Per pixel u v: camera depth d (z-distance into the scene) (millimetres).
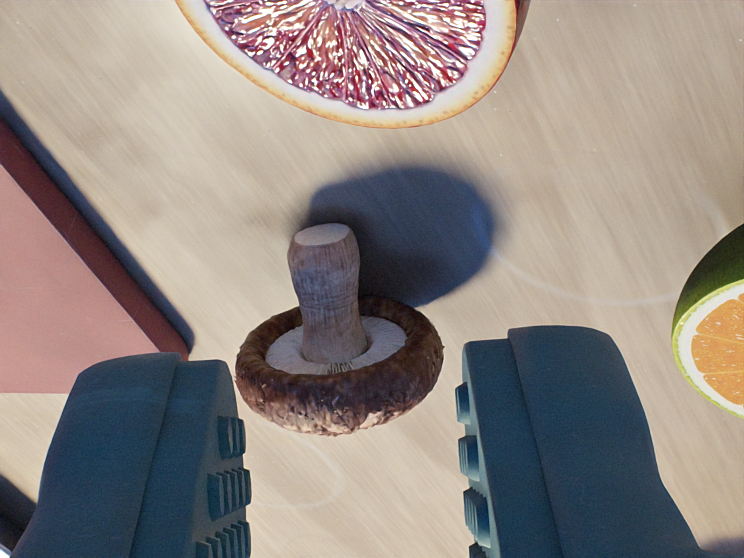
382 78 315
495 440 99
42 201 457
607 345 112
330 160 423
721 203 399
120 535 90
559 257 435
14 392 561
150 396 107
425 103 317
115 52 406
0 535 686
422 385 437
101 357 523
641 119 380
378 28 305
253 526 641
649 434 103
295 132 416
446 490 572
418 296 469
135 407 106
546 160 401
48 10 399
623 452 97
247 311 499
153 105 421
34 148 452
